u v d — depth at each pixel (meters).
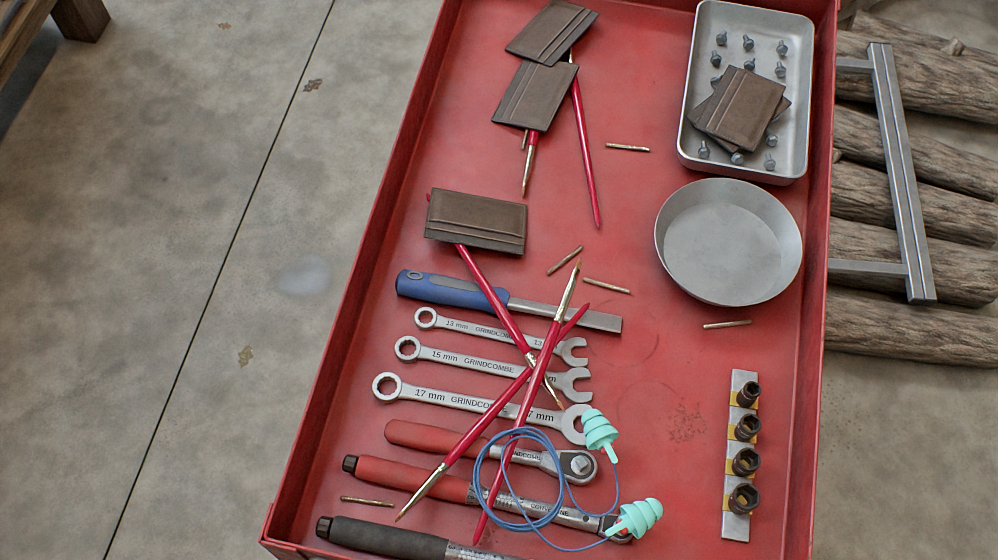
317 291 1.793
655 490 0.804
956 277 1.693
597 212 0.932
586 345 0.866
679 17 1.077
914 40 2.020
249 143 1.965
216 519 1.575
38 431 1.647
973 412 1.682
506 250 0.899
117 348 1.729
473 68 1.035
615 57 1.046
